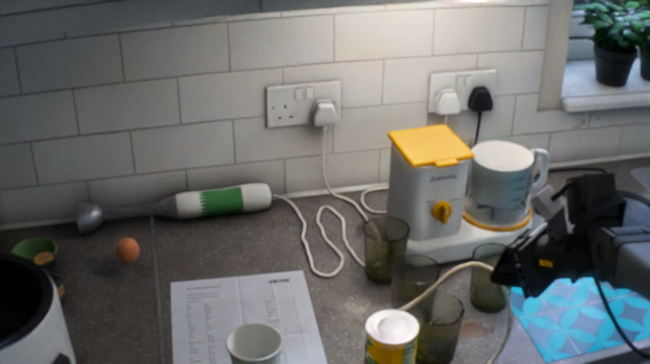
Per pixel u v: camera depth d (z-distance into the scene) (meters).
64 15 1.009
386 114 1.555
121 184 1.505
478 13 1.483
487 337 1.219
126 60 1.378
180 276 1.364
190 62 1.409
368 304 1.298
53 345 1.011
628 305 1.275
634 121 1.706
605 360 1.168
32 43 1.318
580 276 0.947
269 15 1.396
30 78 1.351
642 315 1.249
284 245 1.449
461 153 1.310
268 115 1.490
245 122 1.496
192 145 1.496
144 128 1.455
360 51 1.472
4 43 1.304
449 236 1.386
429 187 1.312
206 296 1.314
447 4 1.460
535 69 1.576
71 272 1.367
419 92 1.546
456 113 1.546
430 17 1.467
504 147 1.443
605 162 1.733
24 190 1.462
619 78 1.681
